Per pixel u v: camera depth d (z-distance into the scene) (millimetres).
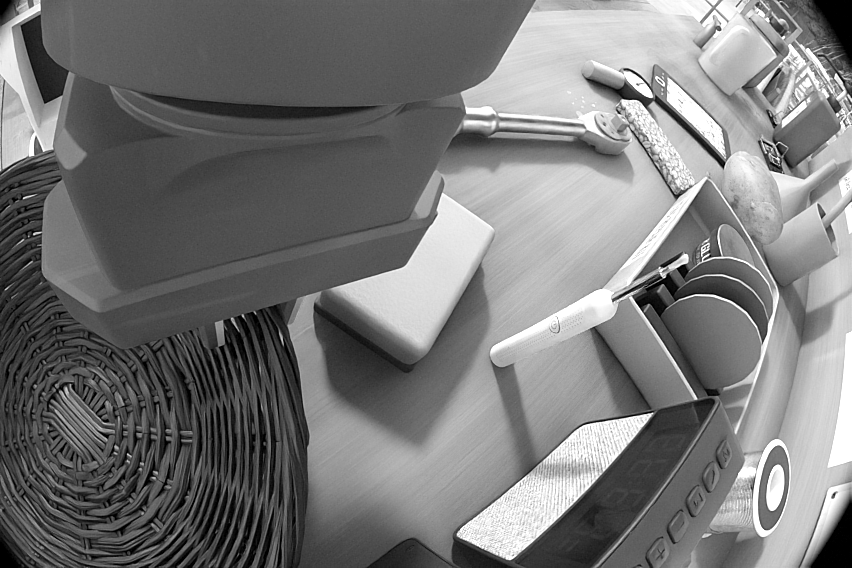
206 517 141
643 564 98
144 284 76
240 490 140
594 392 245
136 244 66
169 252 73
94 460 147
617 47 469
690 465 117
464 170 283
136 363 171
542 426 226
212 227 74
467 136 297
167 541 140
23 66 258
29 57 271
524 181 296
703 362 230
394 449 199
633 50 487
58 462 137
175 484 156
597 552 102
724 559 220
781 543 176
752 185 325
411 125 78
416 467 198
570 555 110
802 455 235
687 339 235
